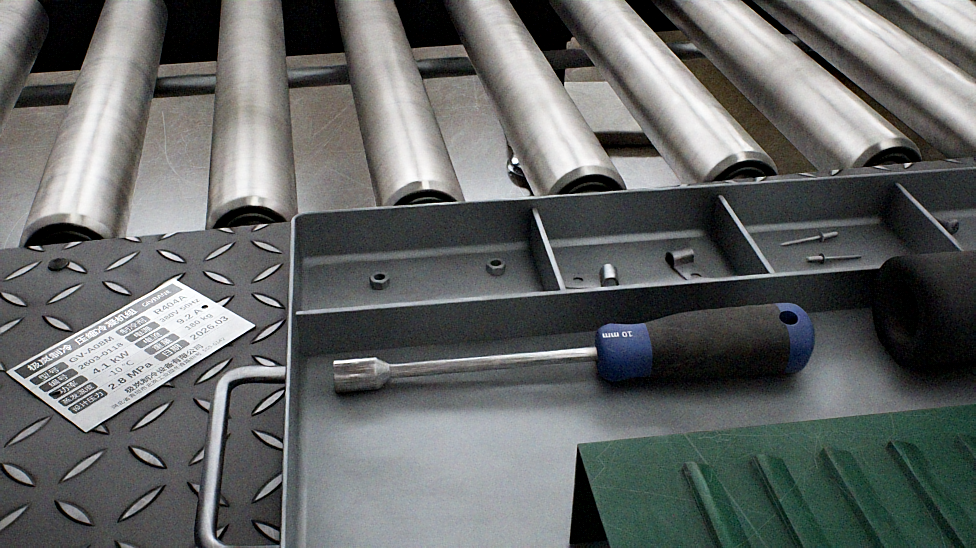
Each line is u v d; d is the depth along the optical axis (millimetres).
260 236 574
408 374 453
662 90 760
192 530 393
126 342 489
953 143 748
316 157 1218
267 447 432
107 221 607
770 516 326
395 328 476
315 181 1168
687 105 730
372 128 712
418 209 537
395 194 628
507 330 487
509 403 451
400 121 698
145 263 549
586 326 493
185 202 1125
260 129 688
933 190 582
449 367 454
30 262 549
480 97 1370
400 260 547
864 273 501
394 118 703
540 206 547
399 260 547
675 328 455
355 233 539
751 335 451
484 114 1325
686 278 534
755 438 358
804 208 576
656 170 1200
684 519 325
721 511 325
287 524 357
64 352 483
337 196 1139
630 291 485
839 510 329
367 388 450
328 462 419
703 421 442
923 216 547
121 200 641
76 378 467
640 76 793
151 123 1292
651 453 351
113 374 469
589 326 494
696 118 713
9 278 536
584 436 434
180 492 409
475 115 1322
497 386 461
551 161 666
